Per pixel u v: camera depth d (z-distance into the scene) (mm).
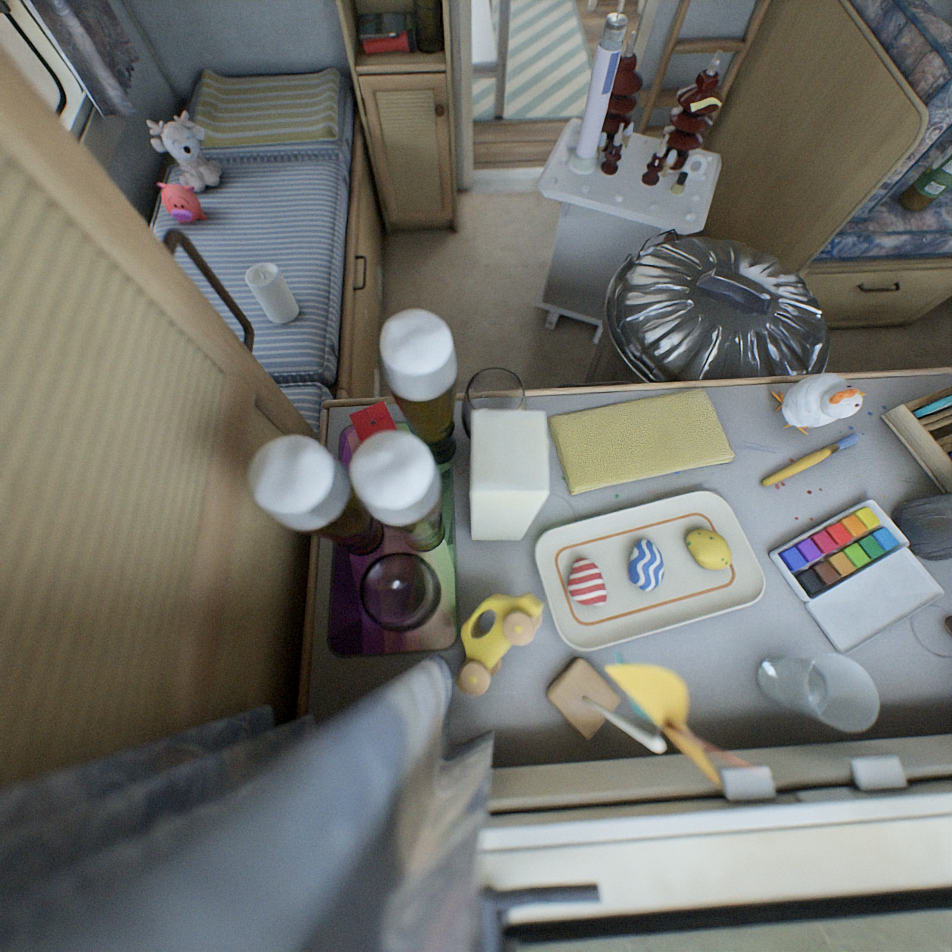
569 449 567
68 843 162
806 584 501
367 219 1507
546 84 2211
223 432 404
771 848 318
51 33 981
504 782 375
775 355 818
